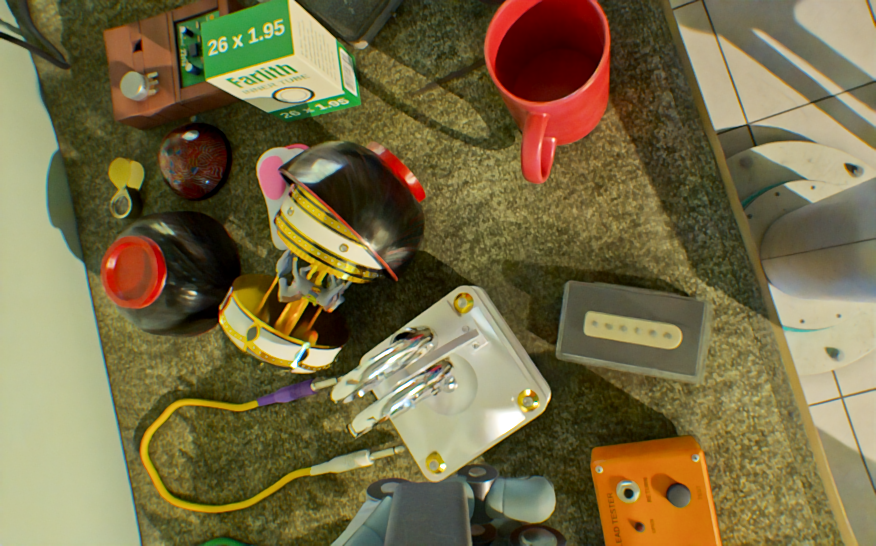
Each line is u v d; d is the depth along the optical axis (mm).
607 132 428
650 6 426
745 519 394
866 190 625
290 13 376
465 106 455
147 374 510
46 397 466
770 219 1008
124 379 515
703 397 404
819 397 1102
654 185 419
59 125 547
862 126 1109
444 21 462
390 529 88
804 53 1139
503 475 433
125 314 456
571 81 431
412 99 465
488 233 445
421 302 455
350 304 469
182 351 503
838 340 1057
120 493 500
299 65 389
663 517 365
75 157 541
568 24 390
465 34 458
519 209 441
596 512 417
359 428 288
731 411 399
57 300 499
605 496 373
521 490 164
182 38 482
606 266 424
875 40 1111
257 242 491
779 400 393
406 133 465
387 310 461
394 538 85
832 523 382
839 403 1093
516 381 381
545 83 436
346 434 463
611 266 423
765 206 1011
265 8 379
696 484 361
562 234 432
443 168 456
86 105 541
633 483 369
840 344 1056
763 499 392
